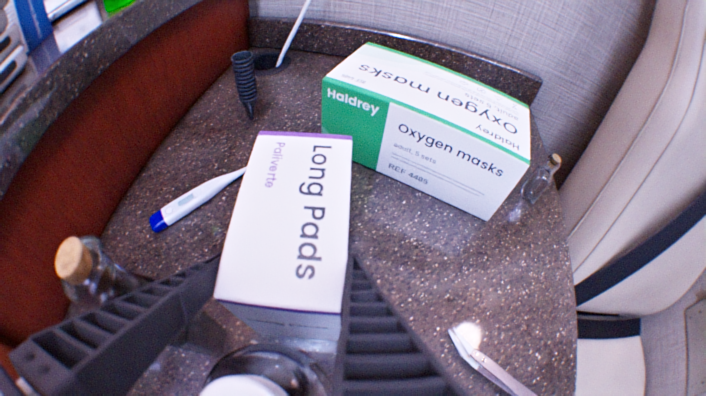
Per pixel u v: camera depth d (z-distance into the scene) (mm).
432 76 258
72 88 132
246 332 194
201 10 289
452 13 346
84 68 137
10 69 91
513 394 168
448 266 238
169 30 250
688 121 137
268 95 358
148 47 229
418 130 232
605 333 412
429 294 223
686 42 105
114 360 52
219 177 261
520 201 287
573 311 213
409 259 240
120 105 218
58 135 148
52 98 115
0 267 89
